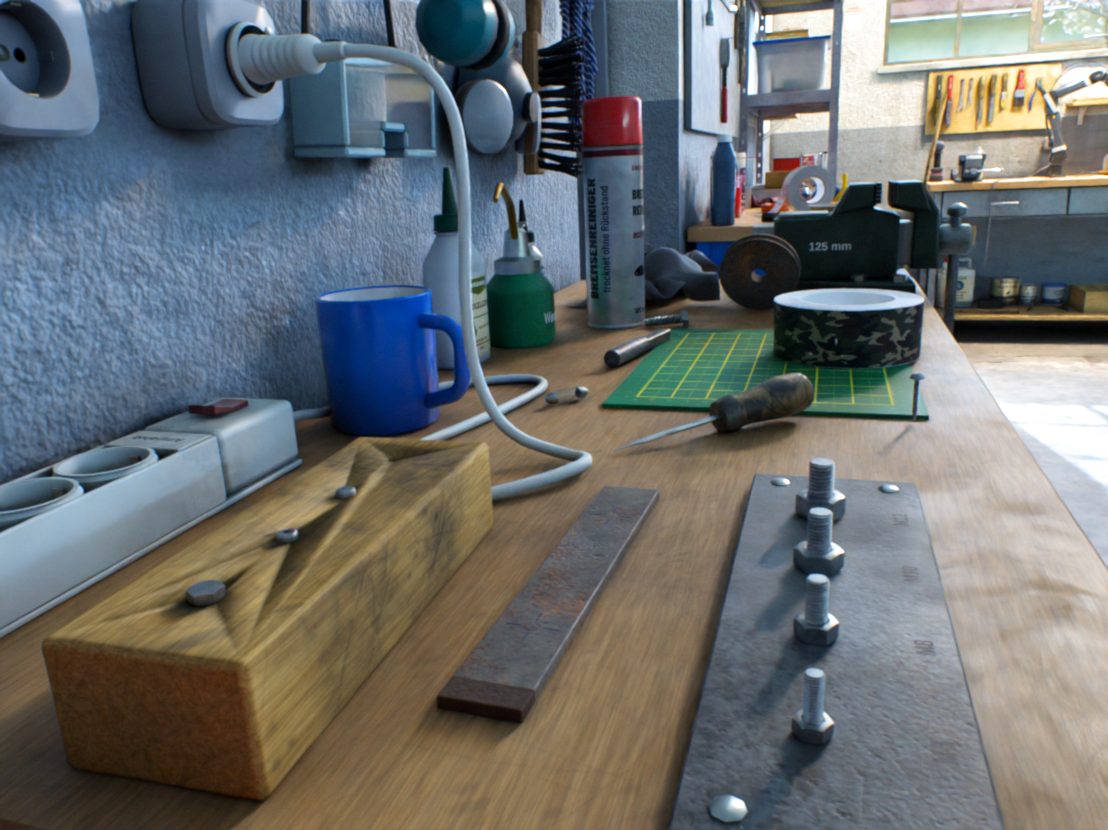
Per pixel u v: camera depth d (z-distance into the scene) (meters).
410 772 0.254
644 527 0.418
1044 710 0.268
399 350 0.573
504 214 1.070
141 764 0.252
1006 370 4.321
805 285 1.100
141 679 0.242
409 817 0.236
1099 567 0.356
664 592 0.354
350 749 0.266
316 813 0.239
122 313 0.494
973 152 5.070
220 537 0.316
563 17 1.155
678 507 0.441
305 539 0.311
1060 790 0.234
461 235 0.491
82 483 0.401
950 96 5.095
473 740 0.267
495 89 0.876
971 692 0.278
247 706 0.235
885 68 5.161
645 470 0.496
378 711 0.284
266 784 0.243
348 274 0.725
